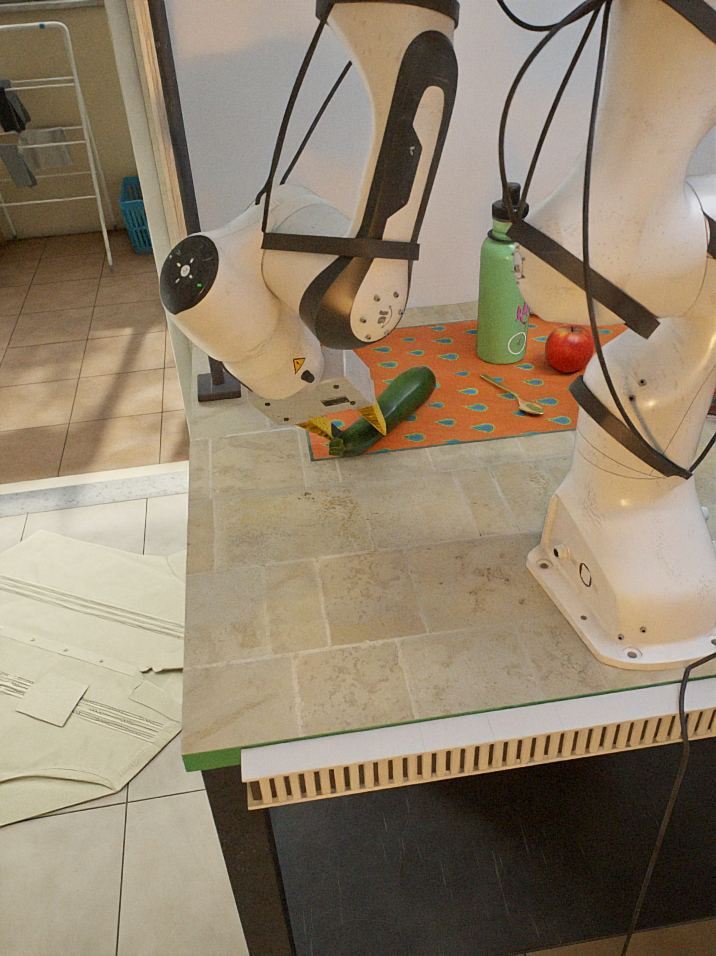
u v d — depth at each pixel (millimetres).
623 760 1380
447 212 1280
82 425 2717
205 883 1484
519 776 1365
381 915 1196
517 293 1135
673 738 741
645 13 576
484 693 738
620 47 601
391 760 704
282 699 742
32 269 3794
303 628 810
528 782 1355
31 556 2203
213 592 854
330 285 683
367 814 1322
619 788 1340
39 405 2830
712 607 755
